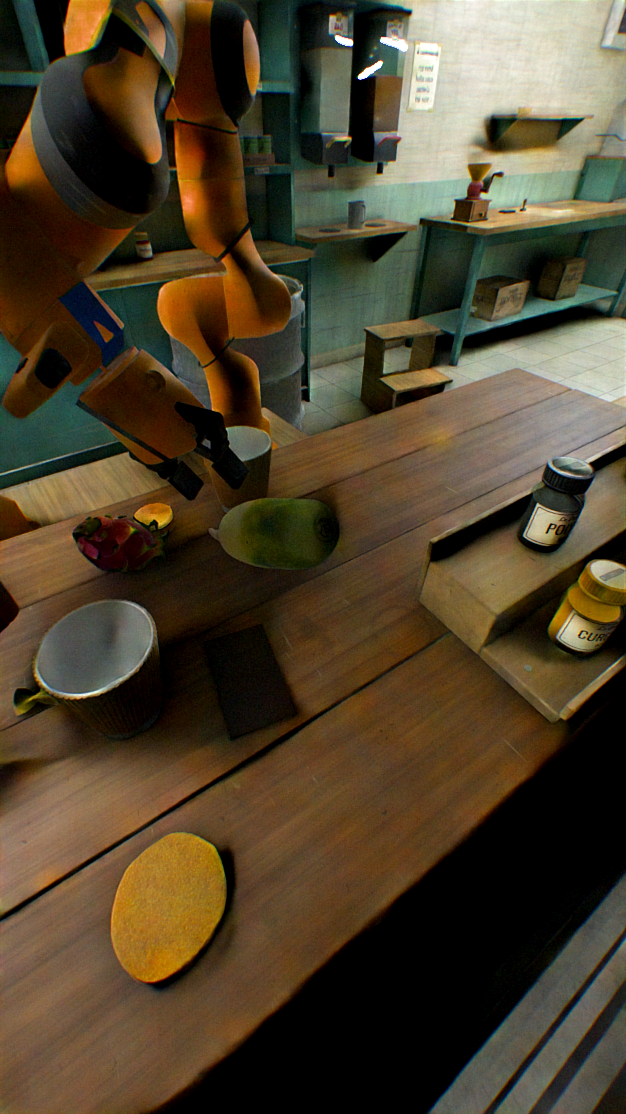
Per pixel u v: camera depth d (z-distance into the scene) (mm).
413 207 3135
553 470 459
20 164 350
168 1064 284
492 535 540
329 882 352
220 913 327
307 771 414
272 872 357
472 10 2618
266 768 416
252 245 789
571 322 4237
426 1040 536
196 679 485
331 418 2863
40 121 315
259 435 671
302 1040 616
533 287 4318
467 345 3813
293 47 2246
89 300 381
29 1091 277
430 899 727
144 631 434
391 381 2695
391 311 3550
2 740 438
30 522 898
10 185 367
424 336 2798
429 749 427
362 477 766
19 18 1715
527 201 3666
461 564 505
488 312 3566
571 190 3863
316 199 2746
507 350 3716
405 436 867
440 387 2786
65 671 417
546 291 4018
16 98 1859
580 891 535
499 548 523
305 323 2713
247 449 696
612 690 470
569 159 3656
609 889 482
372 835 375
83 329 378
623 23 3107
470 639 502
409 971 665
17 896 348
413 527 667
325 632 528
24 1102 274
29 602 568
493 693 469
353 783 406
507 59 2899
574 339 3893
